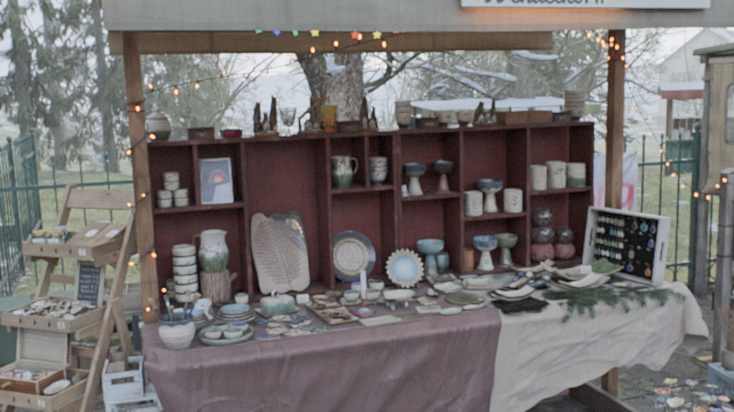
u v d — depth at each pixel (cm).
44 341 304.3
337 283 360.3
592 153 384.3
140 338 543.4
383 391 295.3
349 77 732.1
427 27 228.6
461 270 368.9
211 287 330.4
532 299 323.7
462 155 360.4
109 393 277.2
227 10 209.0
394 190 351.2
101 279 312.3
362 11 222.1
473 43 433.7
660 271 344.3
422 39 422.5
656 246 341.9
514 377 315.6
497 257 399.4
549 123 373.6
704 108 587.4
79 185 564.3
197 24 206.6
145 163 302.3
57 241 308.0
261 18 212.5
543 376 320.2
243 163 326.2
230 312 301.3
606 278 344.5
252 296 335.8
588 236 378.1
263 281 342.9
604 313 326.2
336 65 727.9
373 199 370.8
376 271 376.7
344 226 367.8
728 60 558.8
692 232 615.8
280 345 281.7
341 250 363.9
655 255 342.3
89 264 315.5
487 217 369.7
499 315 310.7
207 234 327.8
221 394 274.6
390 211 358.0
